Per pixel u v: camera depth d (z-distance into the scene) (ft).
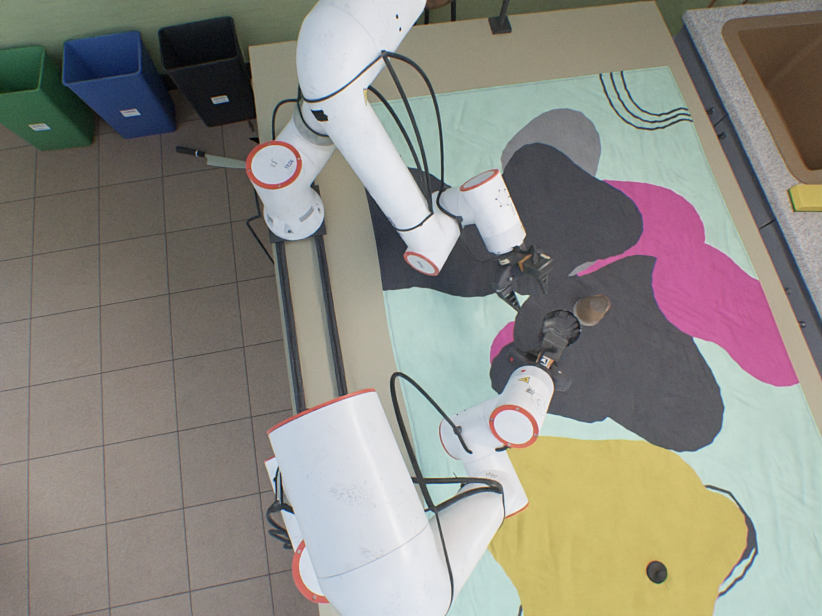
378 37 1.921
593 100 4.271
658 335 3.654
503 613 3.062
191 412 6.015
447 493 3.261
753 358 3.634
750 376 3.592
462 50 4.373
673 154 4.142
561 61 4.388
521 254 2.857
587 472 3.340
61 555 5.477
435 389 3.462
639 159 4.110
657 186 4.040
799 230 3.869
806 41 4.788
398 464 1.401
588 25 4.532
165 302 6.412
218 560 5.544
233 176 7.006
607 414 3.463
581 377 3.534
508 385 2.521
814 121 4.969
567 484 3.311
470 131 4.115
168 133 7.172
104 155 7.019
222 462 5.860
